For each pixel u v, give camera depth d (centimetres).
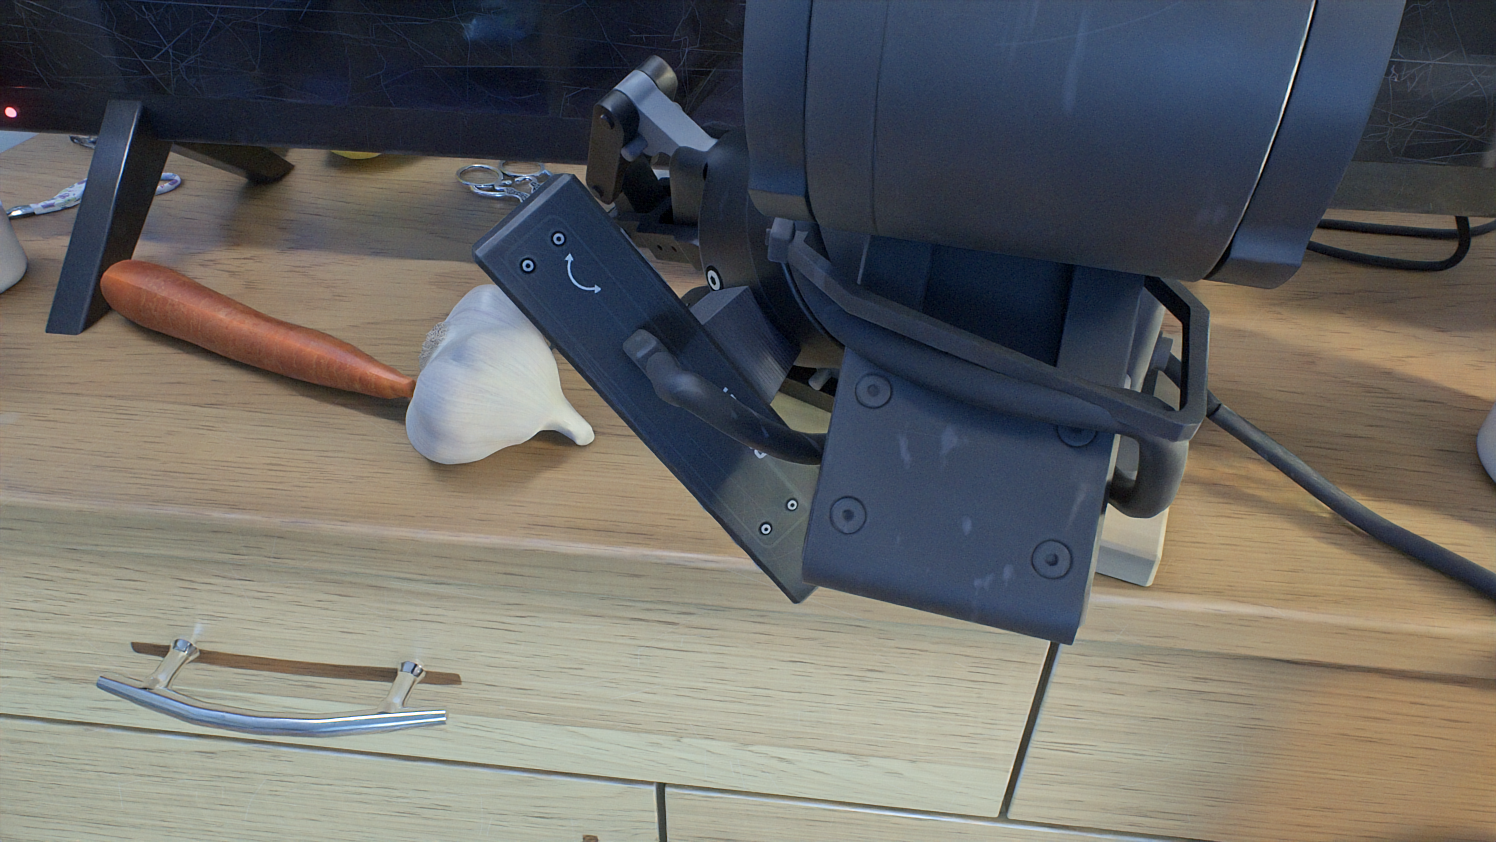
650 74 28.7
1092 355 16.1
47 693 43.4
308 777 45.2
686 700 39.0
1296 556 32.9
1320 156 10.7
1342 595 31.5
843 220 13.5
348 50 43.0
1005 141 11.3
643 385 23.5
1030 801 40.5
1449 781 37.0
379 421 38.1
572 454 36.7
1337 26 10.1
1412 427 39.1
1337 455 37.5
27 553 37.9
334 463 36.0
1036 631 16.0
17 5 43.4
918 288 16.8
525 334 34.8
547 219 21.9
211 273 47.7
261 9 42.4
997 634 34.9
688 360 23.7
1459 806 37.8
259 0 42.1
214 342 40.3
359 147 45.8
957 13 10.8
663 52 41.6
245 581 37.6
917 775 40.3
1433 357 43.5
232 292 46.2
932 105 11.3
